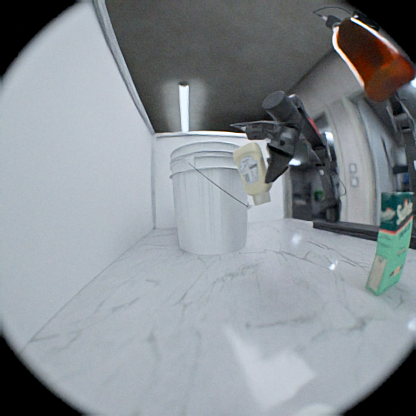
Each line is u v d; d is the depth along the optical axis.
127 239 0.466
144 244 0.535
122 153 0.434
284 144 0.237
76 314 0.105
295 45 0.574
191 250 0.441
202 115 2.223
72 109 0.141
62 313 0.089
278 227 0.743
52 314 0.071
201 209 0.413
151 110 1.853
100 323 0.111
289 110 0.226
